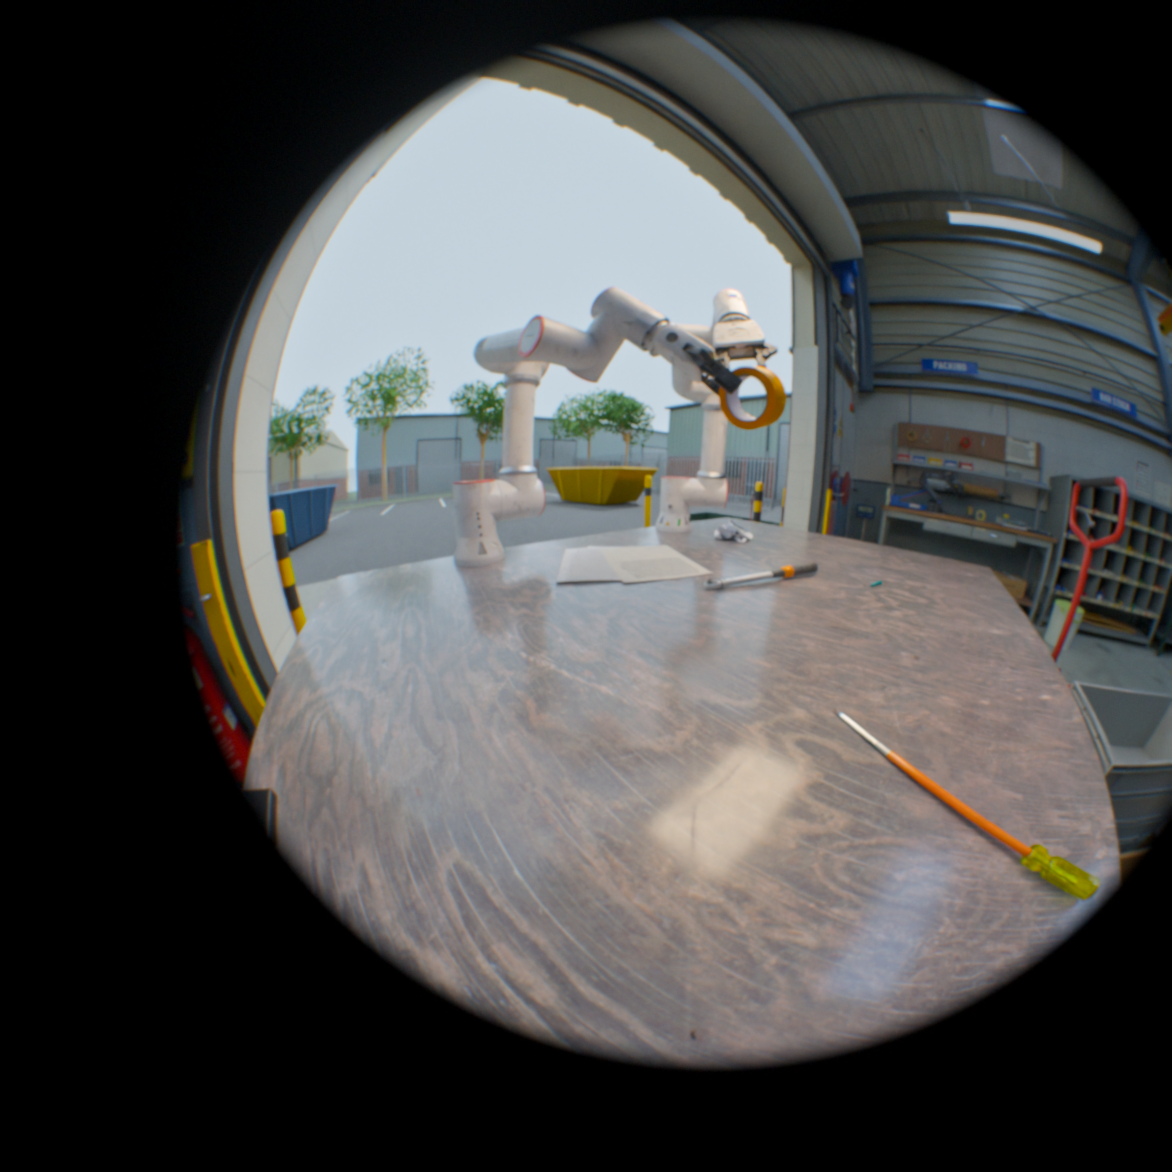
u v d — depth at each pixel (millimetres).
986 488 2295
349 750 86
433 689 216
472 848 82
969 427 2419
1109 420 1102
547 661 321
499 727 203
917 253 2095
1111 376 926
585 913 68
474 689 240
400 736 139
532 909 58
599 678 308
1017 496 2183
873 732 234
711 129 535
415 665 238
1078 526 1536
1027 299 1415
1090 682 833
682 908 83
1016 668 283
